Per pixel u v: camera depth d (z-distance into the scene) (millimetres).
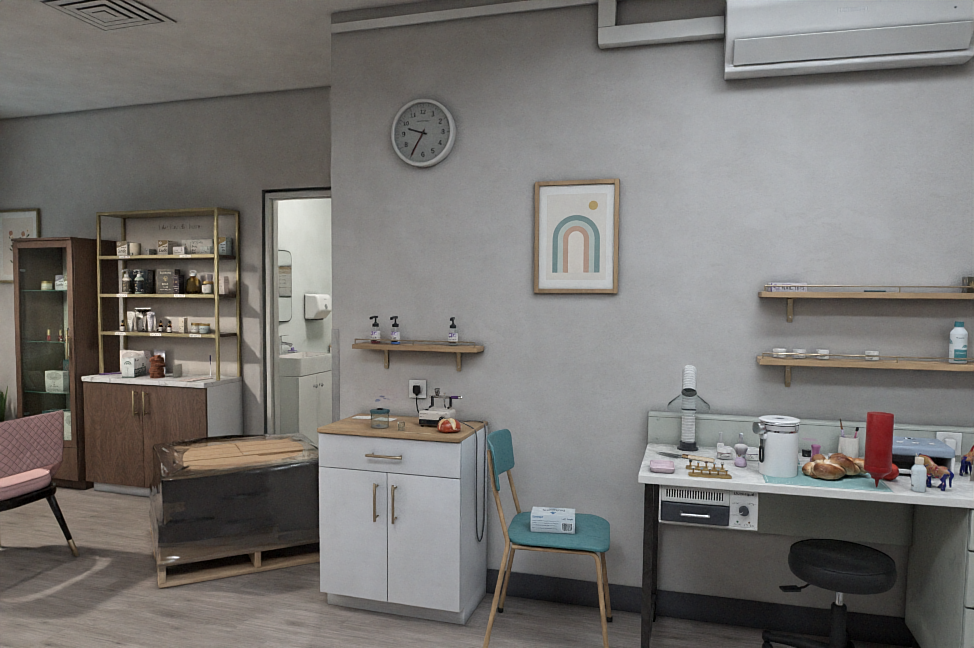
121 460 4598
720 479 2312
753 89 2754
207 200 4749
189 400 4412
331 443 2940
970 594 2092
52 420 3397
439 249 3173
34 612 2924
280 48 3750
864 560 2340
